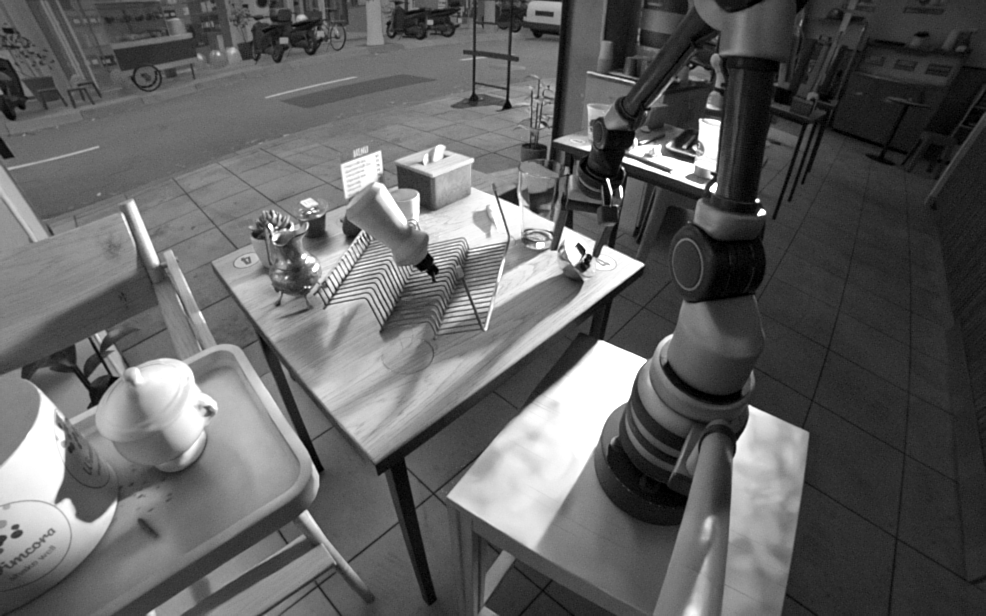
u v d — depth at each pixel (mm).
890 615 910
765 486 543
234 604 676
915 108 4582
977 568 947
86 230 581
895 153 4909
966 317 1681
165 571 312
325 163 3188
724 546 180
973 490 1106
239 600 683
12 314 551
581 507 530
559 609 981
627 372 711
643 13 2103
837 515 1133
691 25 361
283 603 952
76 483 321
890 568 999
